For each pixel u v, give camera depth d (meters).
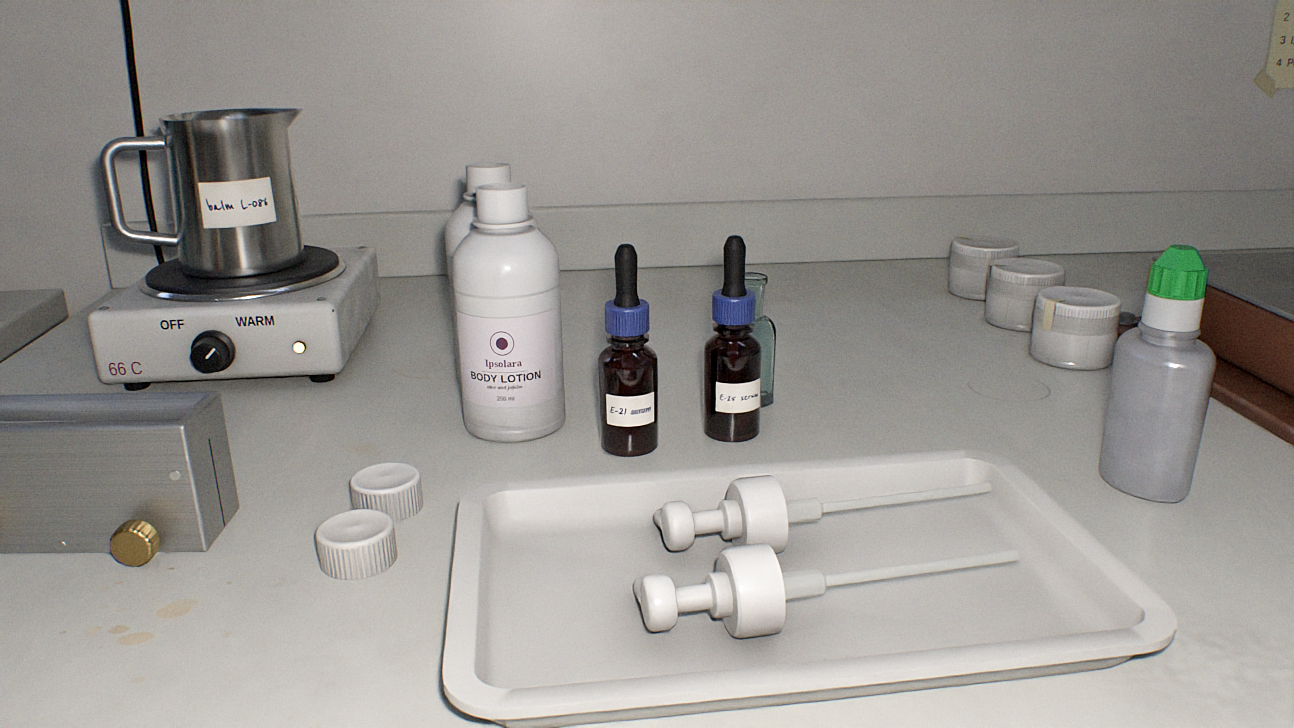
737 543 0.434
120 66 0.869
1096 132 0.974
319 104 0.897
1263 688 0.348
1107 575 0.383
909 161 0.967
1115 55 0.950
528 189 0.941
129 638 0.387
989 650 0.339
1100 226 0.970
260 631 0.392
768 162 0.954
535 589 0.413
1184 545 0.445
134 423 0.431
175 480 0.436
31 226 0.907
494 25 0.889
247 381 0.664
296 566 0.439
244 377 0.644
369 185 0.926
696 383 0.650
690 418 0.595
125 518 0.443
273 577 0.430
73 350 0.732
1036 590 0.406
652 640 0.378
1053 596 0.401
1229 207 0.976
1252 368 0.615
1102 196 0.960
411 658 0.375
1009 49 0.939
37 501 0.439
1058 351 0.664
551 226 0.919
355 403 0.624
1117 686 0.352
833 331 0.751
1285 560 0.430
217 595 0.417
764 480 0.430
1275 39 0.956
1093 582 0.391
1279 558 0.432
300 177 0.917
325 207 0.928
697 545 0.445
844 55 0.927
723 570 0.379
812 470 0.476
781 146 0.950
